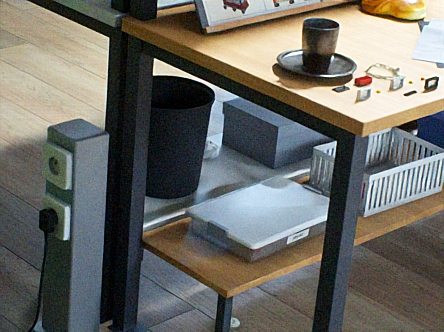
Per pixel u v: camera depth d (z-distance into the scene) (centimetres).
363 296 311.5
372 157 326.5
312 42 233.3
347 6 277.6
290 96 228.2
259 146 324.5
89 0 266.9
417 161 307.4
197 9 251.4
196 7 251.4
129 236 277.5
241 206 288.6
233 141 331.2
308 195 296.7
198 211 284.6
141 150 270.3
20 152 372.4
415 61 247.9
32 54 448.5
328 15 270.6
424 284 319.4
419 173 309.8
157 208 297.6
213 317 297.0
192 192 305.9
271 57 243.4
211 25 253.0
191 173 302.1
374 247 335.5
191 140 296.9
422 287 317.9
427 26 263.4
